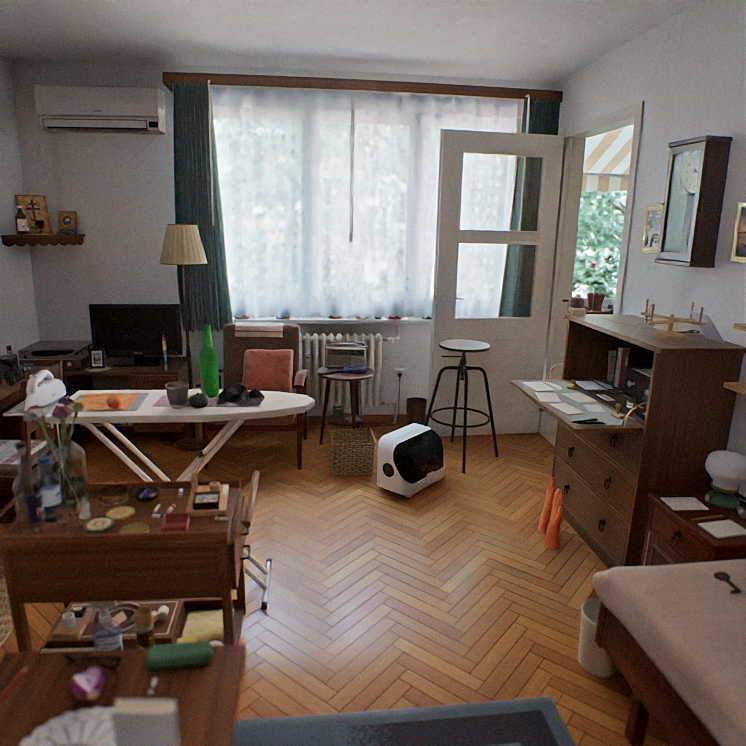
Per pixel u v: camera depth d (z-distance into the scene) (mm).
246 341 4010
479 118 4233
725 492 2226
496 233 4031
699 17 2577
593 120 3575
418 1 2706
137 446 4043
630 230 3210
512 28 3041
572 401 2737
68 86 3673
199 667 1401
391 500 3340
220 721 1245
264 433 4357
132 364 4019
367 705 1889
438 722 1818
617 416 2499
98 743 1172
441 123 4193
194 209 3939
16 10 2823
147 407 2199
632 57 3140
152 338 4053
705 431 2407
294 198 4023
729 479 2182
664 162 2883
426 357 4591
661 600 1641
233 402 2279
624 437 2533
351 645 2168
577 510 2980
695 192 2473
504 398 4347
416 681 1997
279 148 3918
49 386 2238
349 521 3092
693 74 2637
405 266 4203
